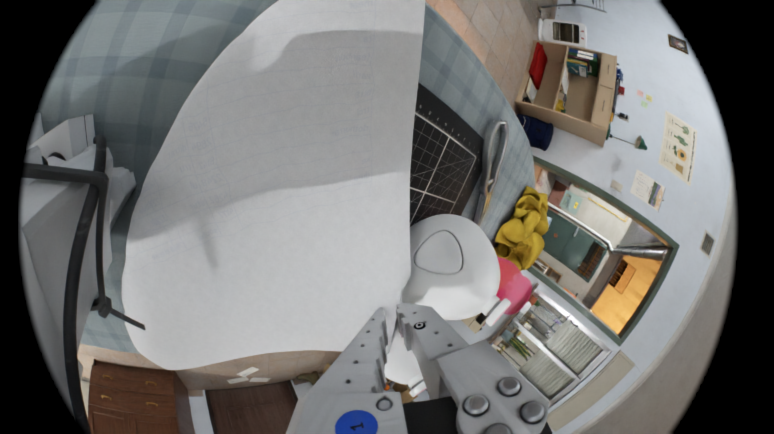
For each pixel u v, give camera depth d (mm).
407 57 64
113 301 60
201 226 66
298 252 98
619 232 2631
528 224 282
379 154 89
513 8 957
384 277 122
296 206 86
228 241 76
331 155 81
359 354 72
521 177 284
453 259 136
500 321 1855
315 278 109
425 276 138
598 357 985
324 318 121
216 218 68
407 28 56
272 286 100
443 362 50
